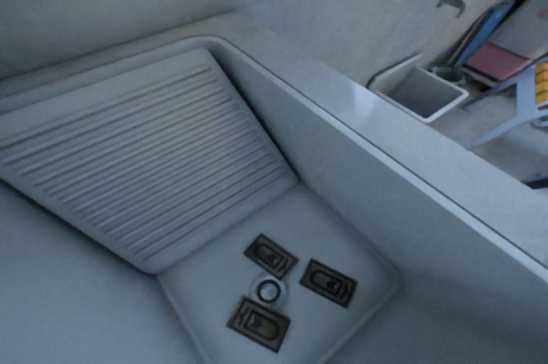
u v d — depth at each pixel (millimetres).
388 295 313
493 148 1251
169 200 291
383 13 538
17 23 197
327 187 316
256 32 275
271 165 348
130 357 202
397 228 237
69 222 253
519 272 146
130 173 270
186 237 310
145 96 262
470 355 178
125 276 273
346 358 257
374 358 233
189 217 312
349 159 216
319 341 287
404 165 176
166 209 296
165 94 267
